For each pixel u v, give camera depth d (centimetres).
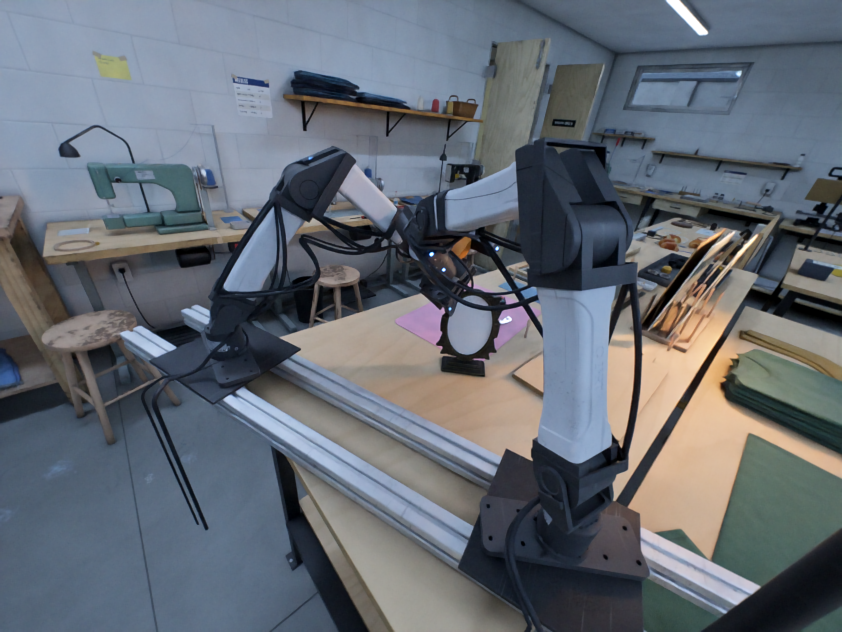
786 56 344.4
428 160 317.2
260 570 115.1
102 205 182.7
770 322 136.2
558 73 367.3
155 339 70.5
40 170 162.9
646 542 44.5
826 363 110.3
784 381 89.9
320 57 221.0
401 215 61.3
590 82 347.2
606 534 42.8
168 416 166.4
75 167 170.1
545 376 36.9
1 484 131.2
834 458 75.8
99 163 151.2
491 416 66.1
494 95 316.2
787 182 367.0
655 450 177.3
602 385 34.3
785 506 63.5
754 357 100.4
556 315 33.9
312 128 236.8
